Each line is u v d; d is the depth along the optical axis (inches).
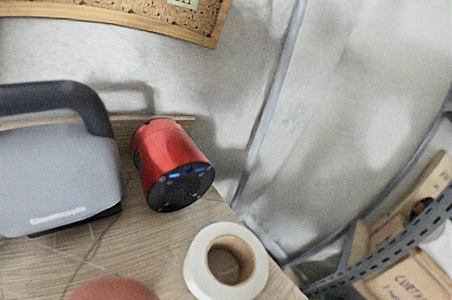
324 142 27.19
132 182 7.62
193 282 3.74
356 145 22.42
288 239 33.82
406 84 14.60
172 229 6.36
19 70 3.07
